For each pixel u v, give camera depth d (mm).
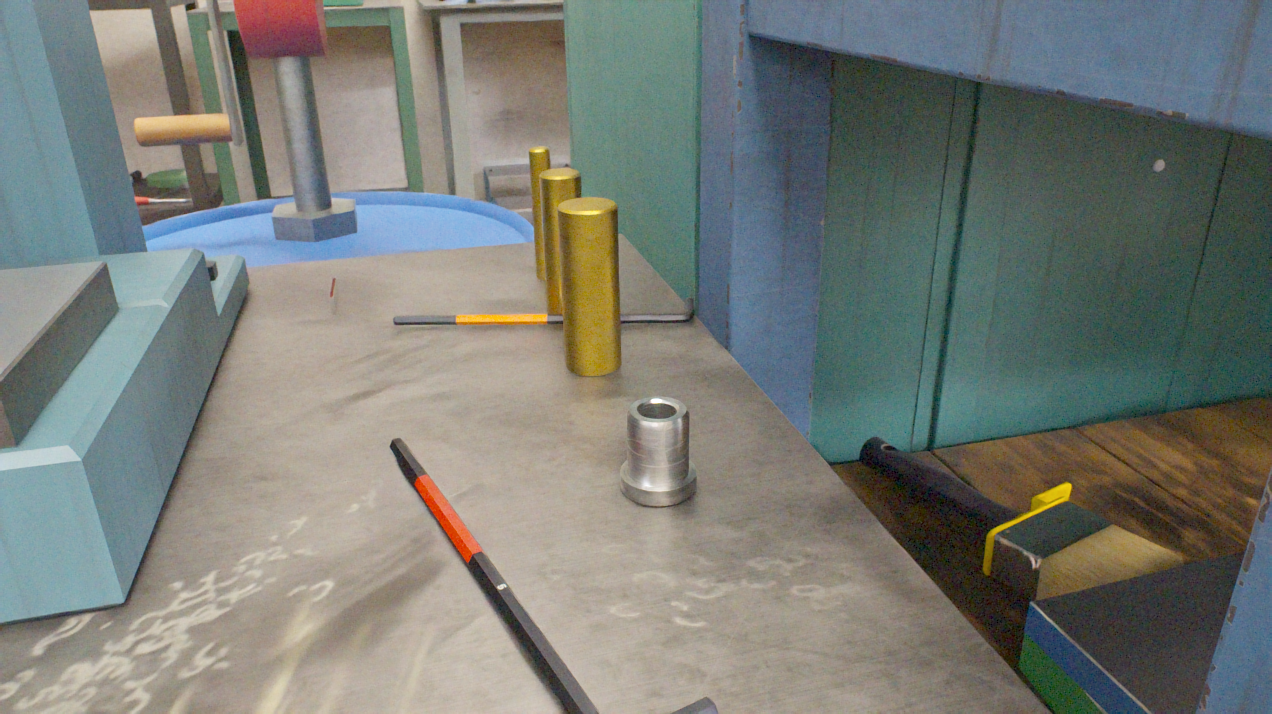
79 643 232
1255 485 647
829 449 710
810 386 577
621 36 731
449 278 492
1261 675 210
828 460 714
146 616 240
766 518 279
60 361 258
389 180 3065
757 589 248
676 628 234
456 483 300
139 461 269
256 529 278
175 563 263
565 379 373
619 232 820
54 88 348
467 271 503
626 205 781
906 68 603
